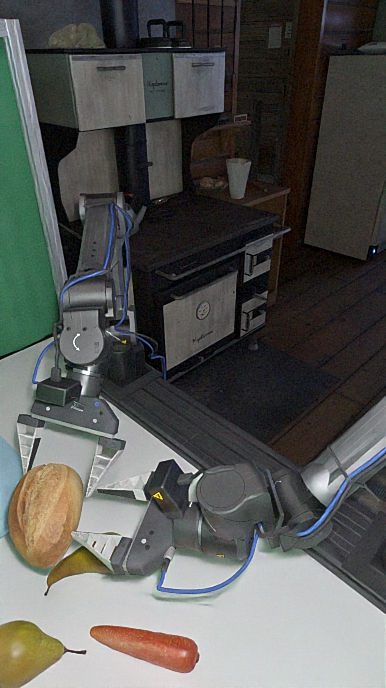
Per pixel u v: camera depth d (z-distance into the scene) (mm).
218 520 455
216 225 2033
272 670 605
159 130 2265
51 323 1317
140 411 979
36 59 1665
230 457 865
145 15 2068
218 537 488
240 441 900
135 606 675
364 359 2495
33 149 1041
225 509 447
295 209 3705
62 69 1577
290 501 499
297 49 3181
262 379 2350
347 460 480
